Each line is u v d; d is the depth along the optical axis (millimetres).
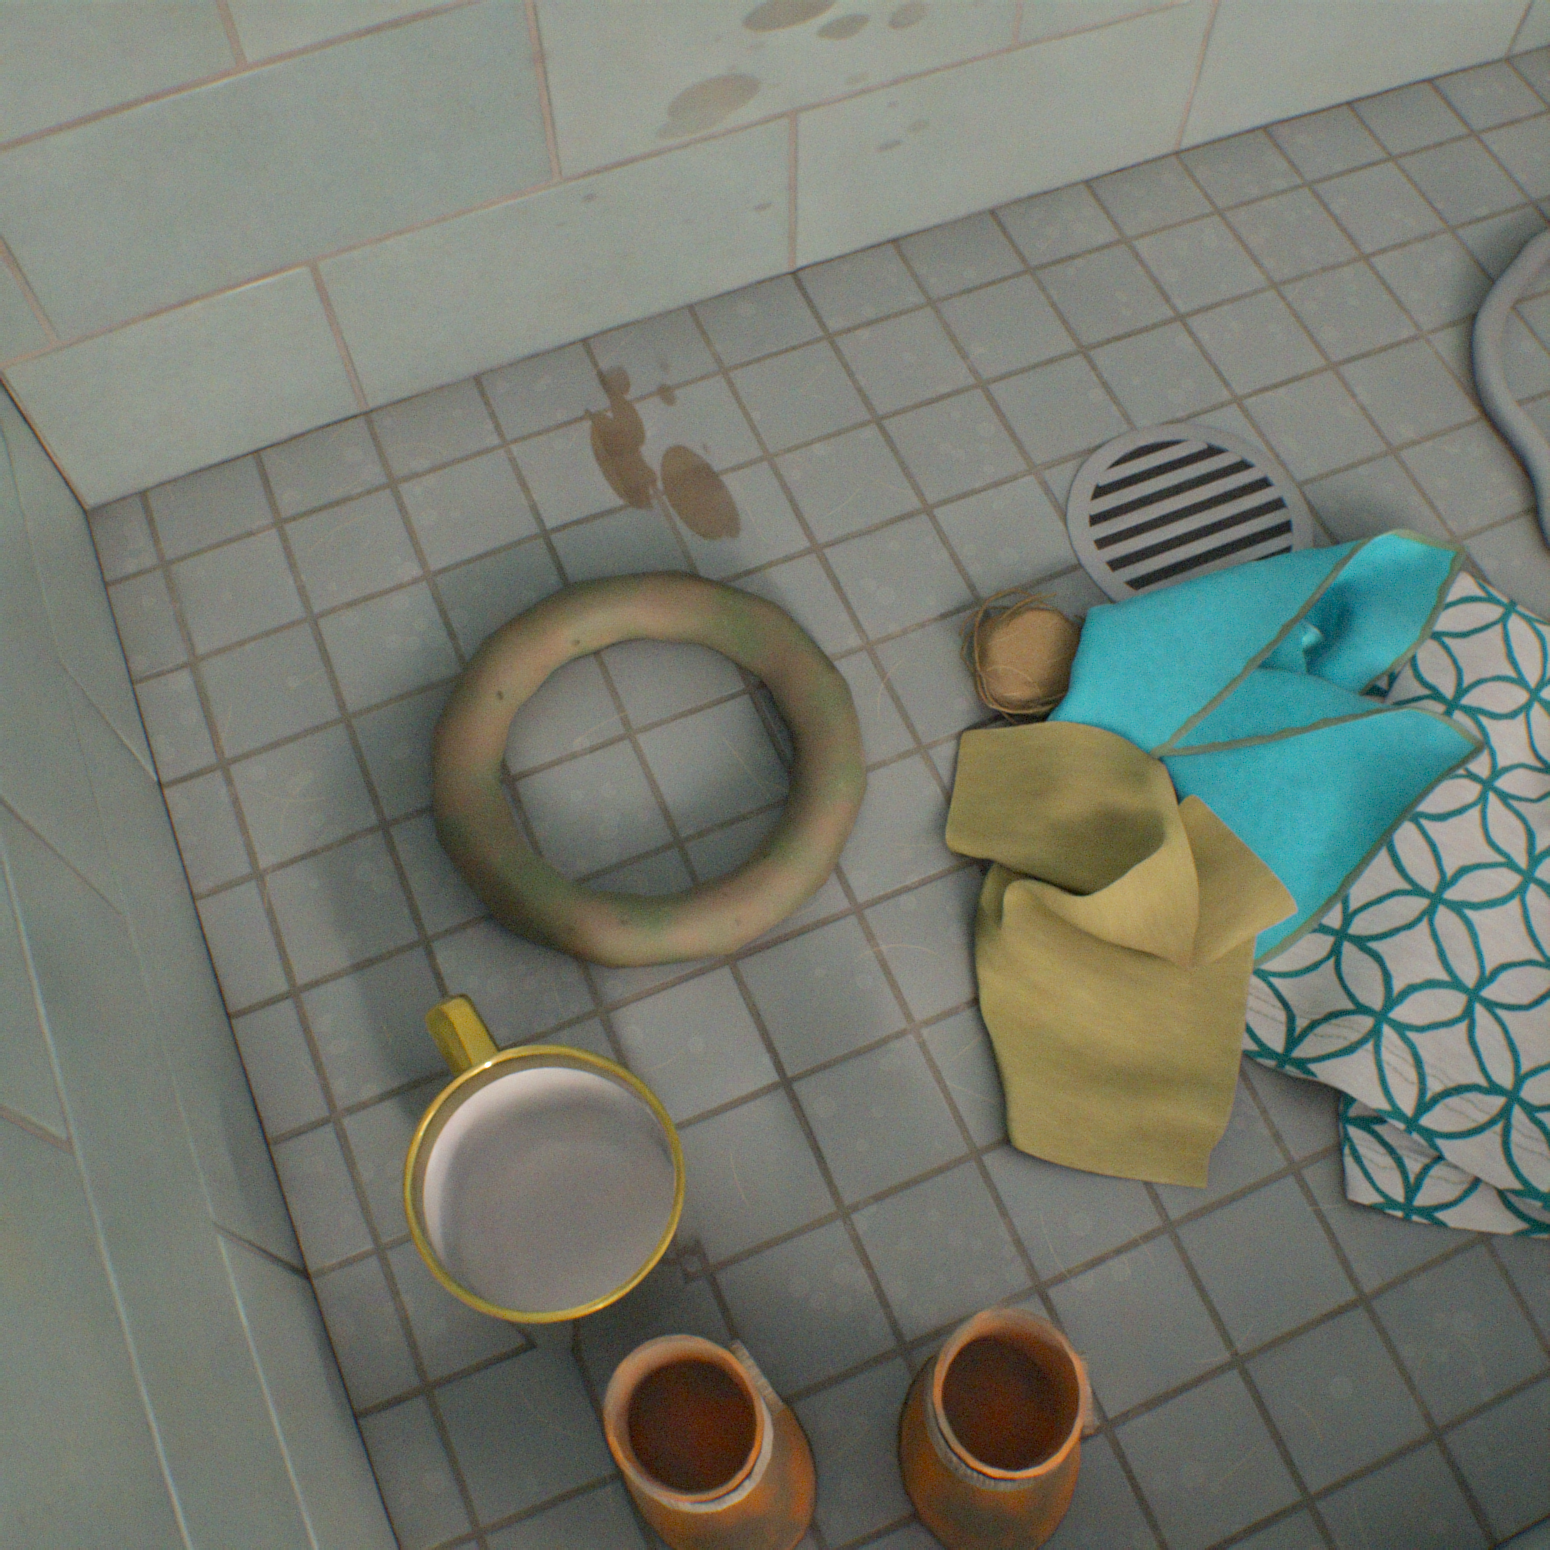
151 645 643
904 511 673
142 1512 307
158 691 635
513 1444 517
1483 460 687
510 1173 549
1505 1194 548
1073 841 591
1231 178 756
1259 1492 512
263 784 618
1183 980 583
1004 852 592
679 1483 485
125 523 668
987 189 731
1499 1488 511
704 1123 564
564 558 662
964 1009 582
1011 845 592
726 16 587
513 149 602
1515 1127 549
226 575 658
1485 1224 547
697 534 667
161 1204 406
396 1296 537
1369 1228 548
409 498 674
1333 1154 560
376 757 623
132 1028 445
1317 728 605
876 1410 523
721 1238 547
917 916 597
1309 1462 516
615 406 694
